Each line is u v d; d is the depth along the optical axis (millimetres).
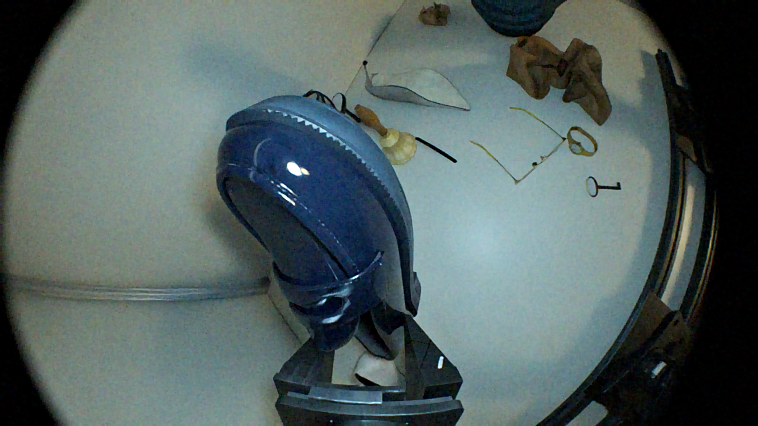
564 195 199
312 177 70
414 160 370
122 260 256
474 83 297
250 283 603
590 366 118
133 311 259
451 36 324
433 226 335
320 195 73
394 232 113
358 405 72
